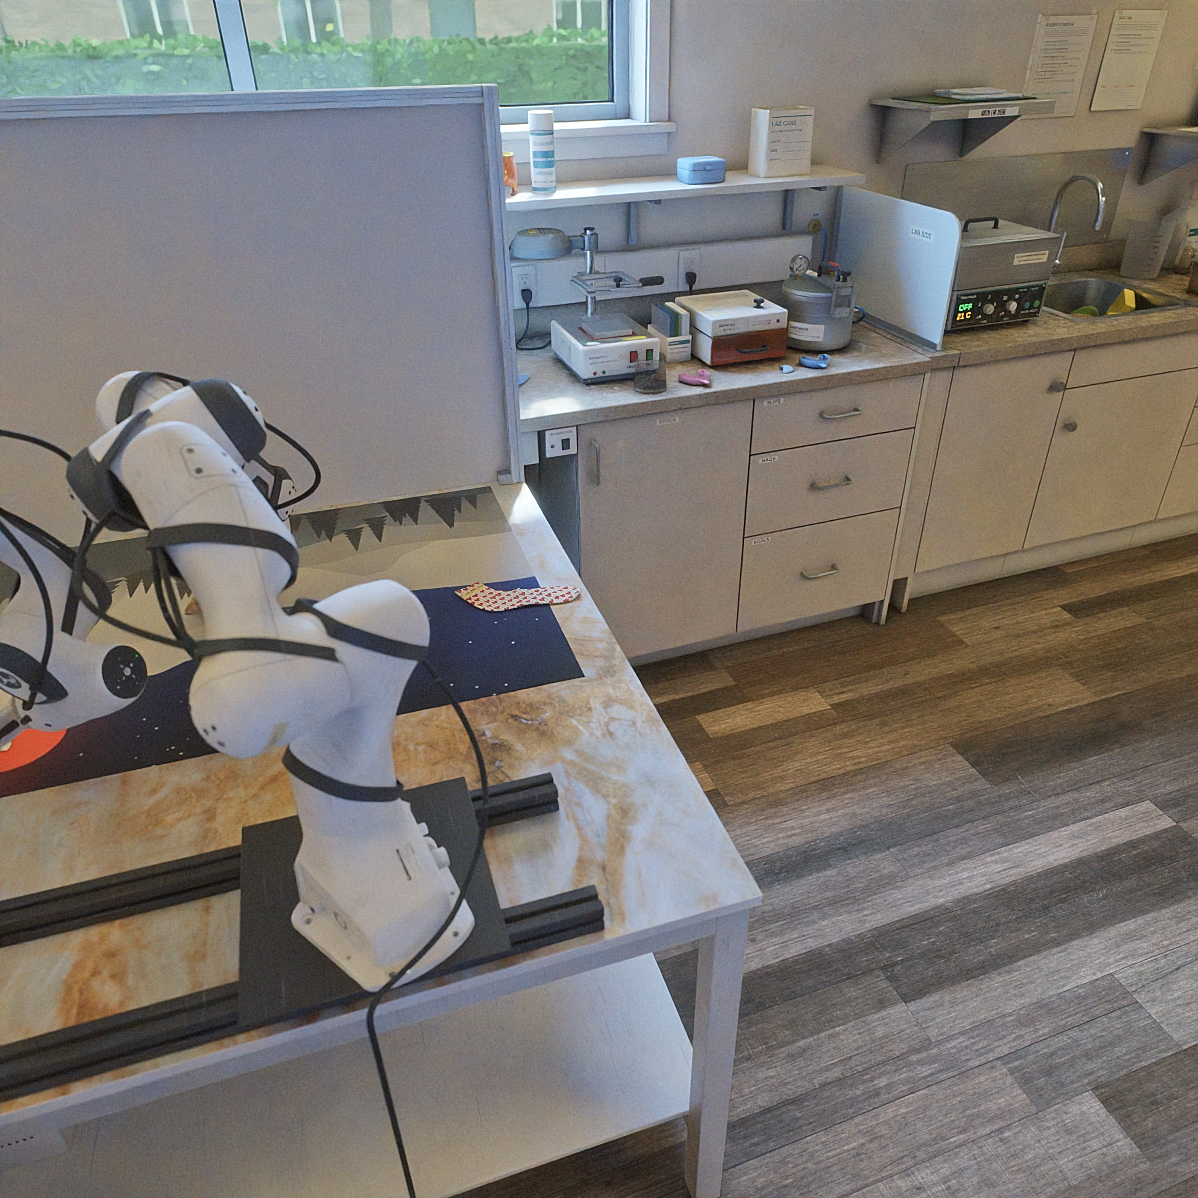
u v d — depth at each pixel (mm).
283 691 861
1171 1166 1635
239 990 1001
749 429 2492
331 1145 1451
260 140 1690
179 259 1747
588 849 1223
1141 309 3137
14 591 1198
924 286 2609
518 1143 1450
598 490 2423
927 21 2731
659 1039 1592
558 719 1448
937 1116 1710
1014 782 2438
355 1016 1033
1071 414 2934
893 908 2102
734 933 1199
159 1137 1466
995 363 2722
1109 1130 1687
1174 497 3319
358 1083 1534
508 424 2091
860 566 2896
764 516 2661
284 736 877
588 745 1396
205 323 1817
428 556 1886
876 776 2462
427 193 1822
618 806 1288
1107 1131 1686
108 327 1768
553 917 1083
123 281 1737
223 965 1081
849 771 2480
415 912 1012
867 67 2737
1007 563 3285
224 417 1022
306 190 1754
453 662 1577
